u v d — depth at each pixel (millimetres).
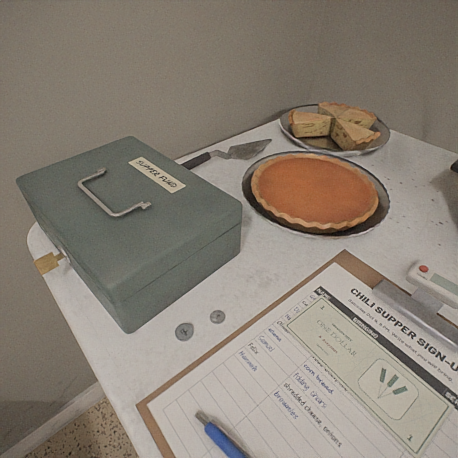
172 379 300
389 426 269
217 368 307
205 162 603
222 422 272
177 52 550
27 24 397
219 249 377
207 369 306
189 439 262
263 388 293
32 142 471
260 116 784
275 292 380
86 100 491
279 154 576
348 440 262
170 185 391
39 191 381
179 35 536
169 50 538
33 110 450
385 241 446
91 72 475
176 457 253
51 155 500
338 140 651
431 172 583
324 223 428
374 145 647
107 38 465
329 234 456
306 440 262
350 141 607
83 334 337
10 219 509
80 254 305
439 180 563
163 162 433
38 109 454
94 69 476
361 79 740
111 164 428
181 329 340
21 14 388
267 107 783
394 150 645
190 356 320
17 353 664
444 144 666
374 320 347
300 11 689
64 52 438
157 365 313
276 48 700
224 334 339
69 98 474
